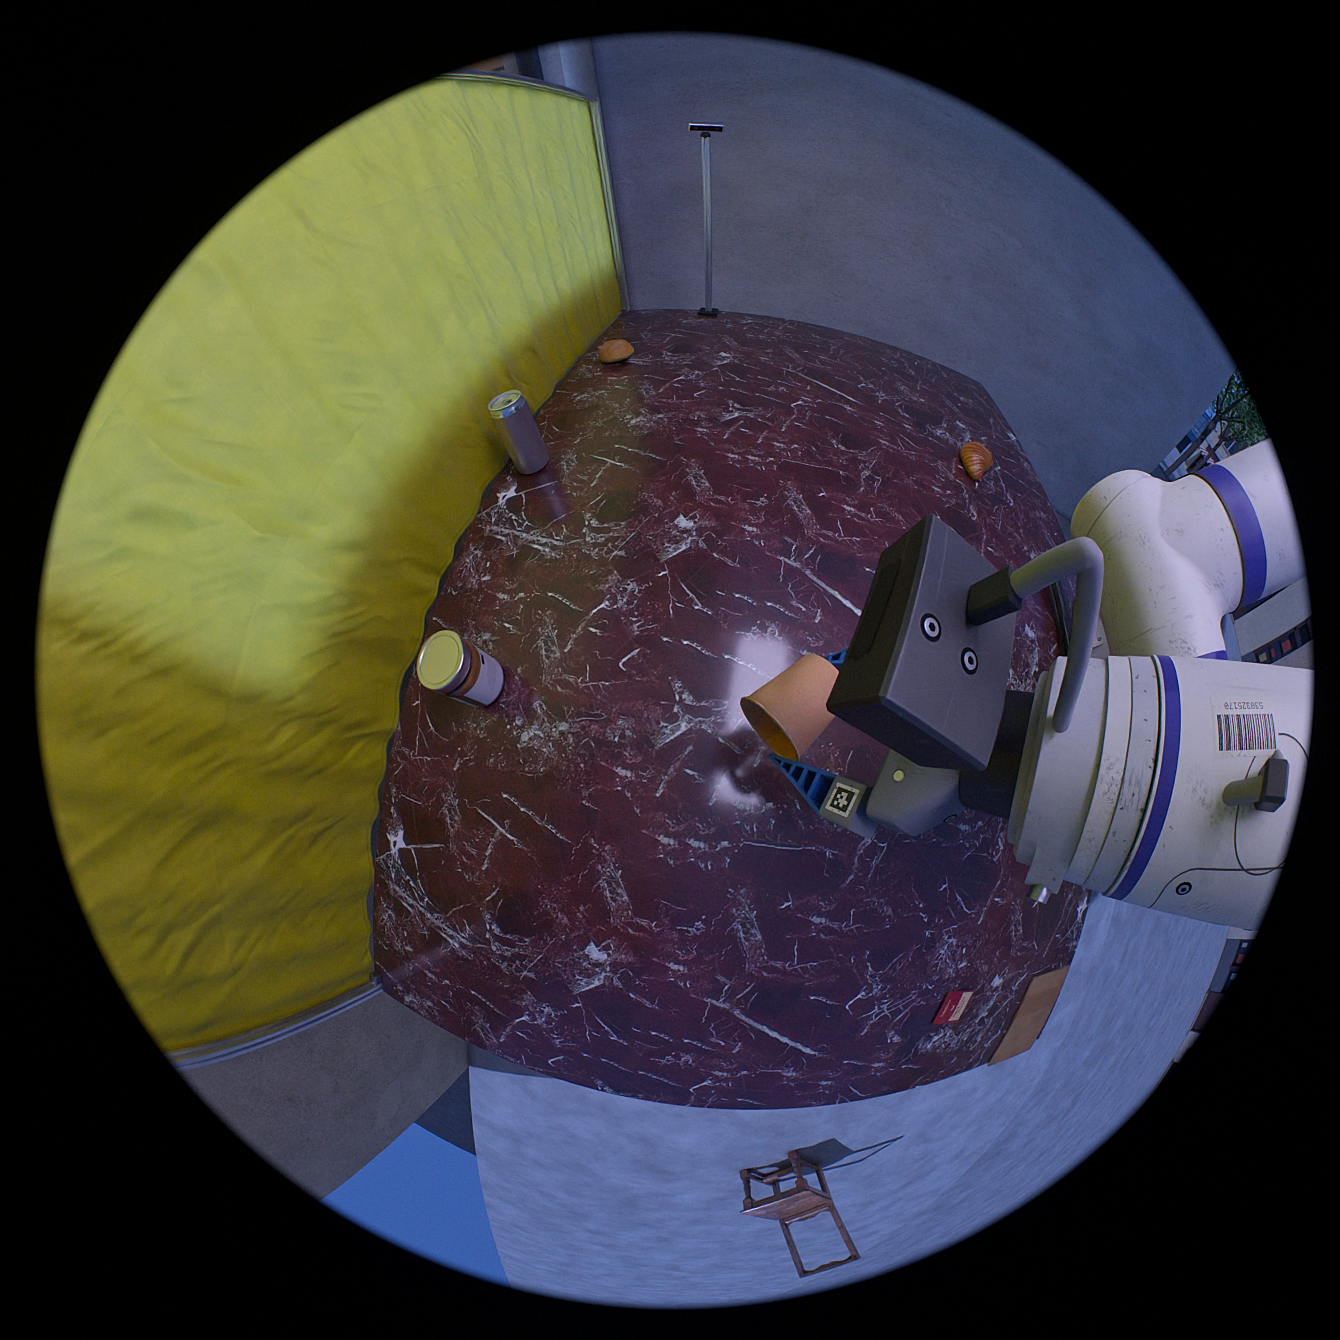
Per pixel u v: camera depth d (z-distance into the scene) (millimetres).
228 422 99
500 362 466
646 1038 316
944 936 327
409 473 391
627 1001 336
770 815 402
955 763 83
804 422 595
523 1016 326
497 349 440
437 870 393
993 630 82
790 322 774
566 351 665
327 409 215
